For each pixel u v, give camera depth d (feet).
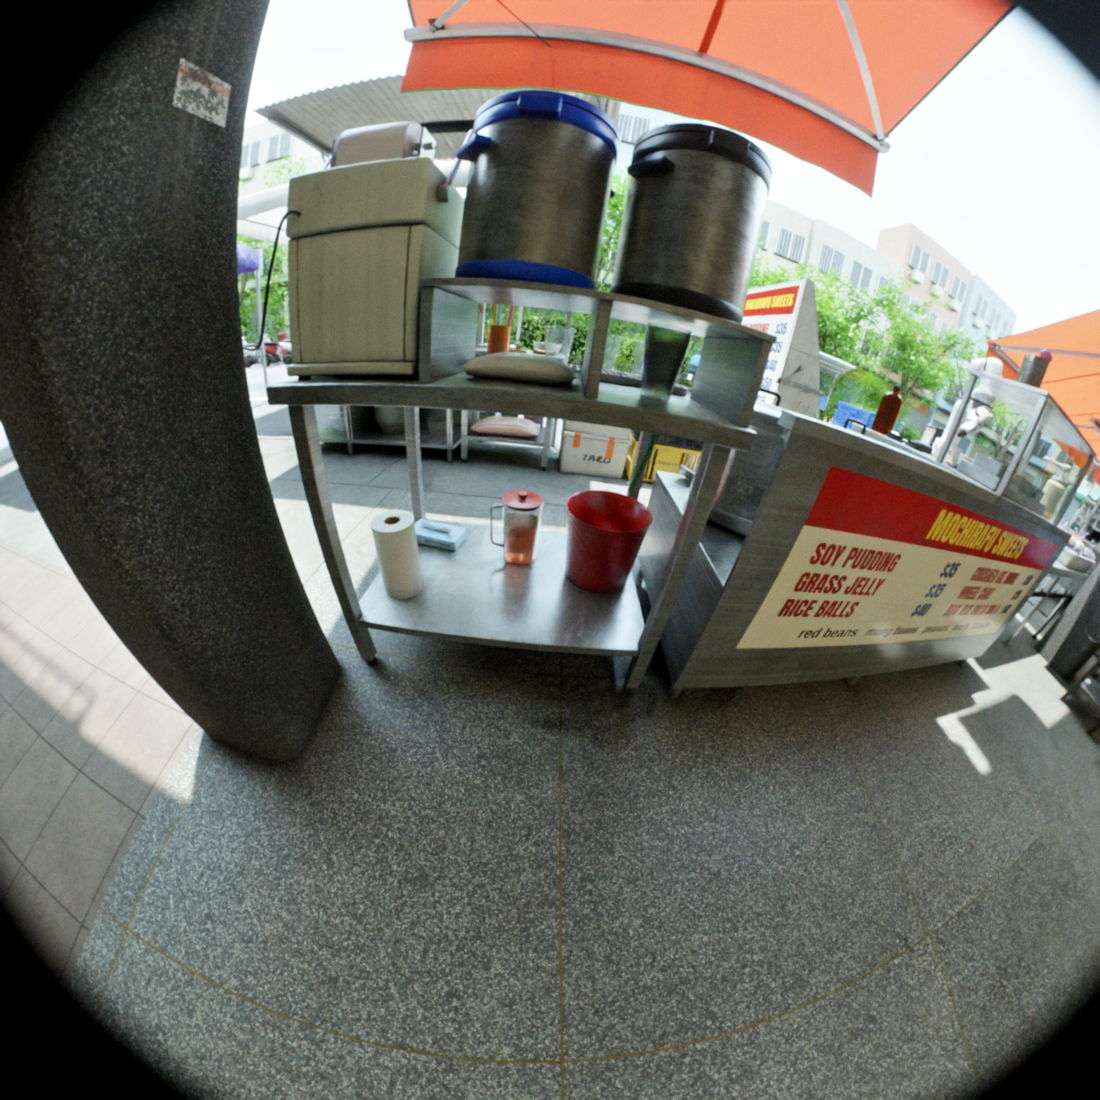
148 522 0.899
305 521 4.695
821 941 1.240
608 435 7.397
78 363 0.449
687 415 1.734
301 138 3.240
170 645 1.096
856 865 1.691
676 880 1.747
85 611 1.995
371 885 1.412
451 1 1.330
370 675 2.822
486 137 1.009
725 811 2.212
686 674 2.795
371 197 1.108
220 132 0.521
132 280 0.536
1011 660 3.894
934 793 2.112
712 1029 0.851
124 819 0.912
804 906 1.491
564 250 1.373
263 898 1.064
